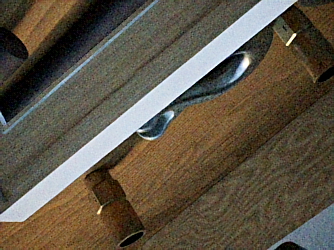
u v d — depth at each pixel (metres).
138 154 0.530
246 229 0.710
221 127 0.584
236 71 0.457
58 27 0.325
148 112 0.187
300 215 0.677
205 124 0.555
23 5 0.296
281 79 0.563
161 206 0.695
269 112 0.622
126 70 0.183
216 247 0.730
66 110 0.189
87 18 0.320
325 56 0.406
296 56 0.419
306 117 0.677
